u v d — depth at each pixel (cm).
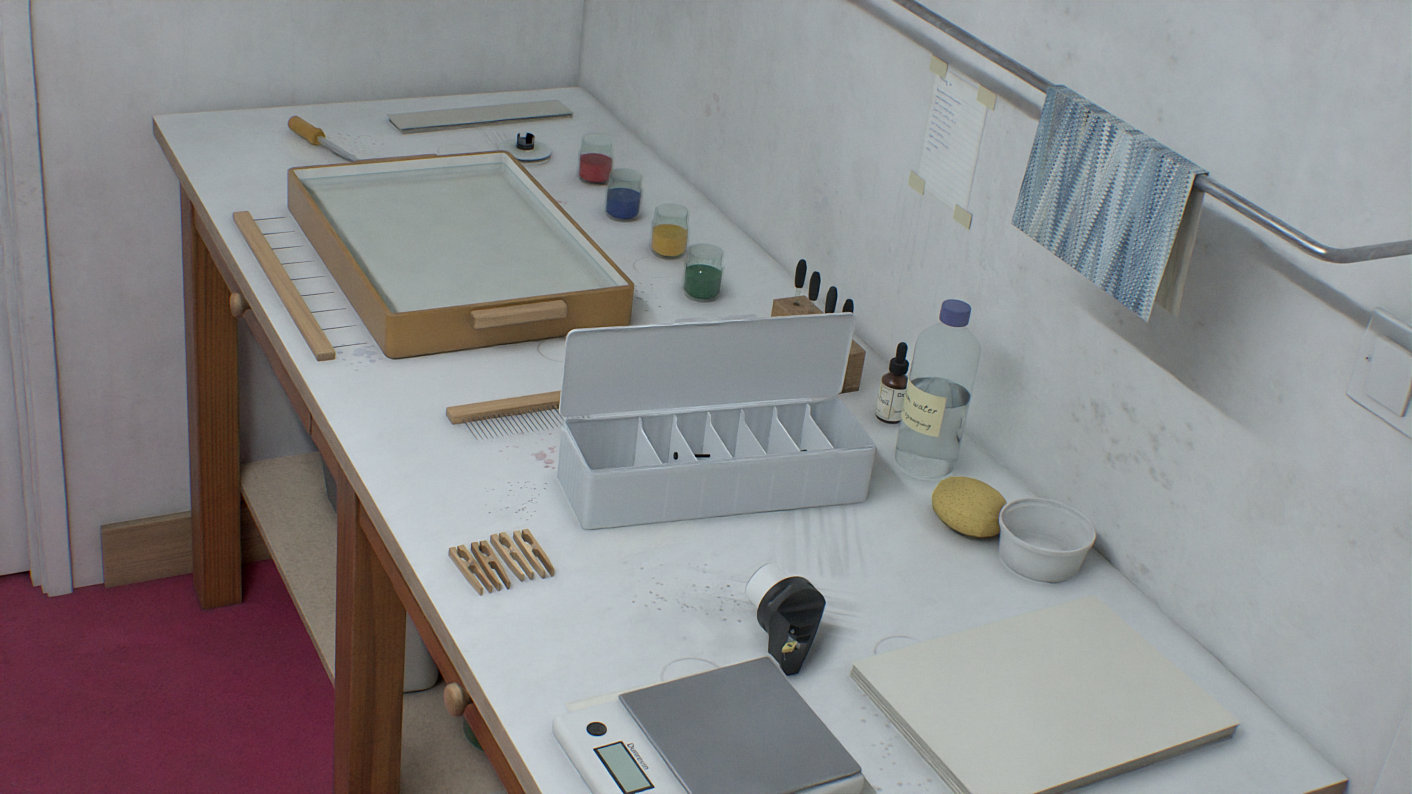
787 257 242.0
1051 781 154.5
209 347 276.6
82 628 292.9
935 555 186.2
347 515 205.8
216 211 238.7
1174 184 153.8
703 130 259.1
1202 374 172.5
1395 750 155.0
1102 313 184.6
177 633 294.5
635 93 277.9
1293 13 156.1
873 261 222.7
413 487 186.5
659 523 185.7
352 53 277.2
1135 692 166.7
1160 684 168.2
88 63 259.7
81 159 266.2
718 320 188.1
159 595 302.6
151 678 284.1
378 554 198.3
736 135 250.3
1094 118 162.1
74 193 268.3
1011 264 197.4
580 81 296.3
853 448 189.4
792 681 165.5
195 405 280.9
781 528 187.4
